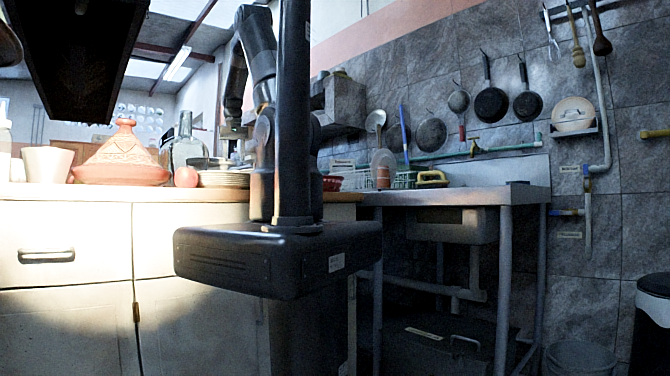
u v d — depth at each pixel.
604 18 1.063
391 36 1.995
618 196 1.049
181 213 0.774
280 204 0.433
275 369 0.553
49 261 0.560
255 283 0.392
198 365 0.762
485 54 1.499
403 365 1.126
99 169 0.697
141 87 5.729
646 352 0.703
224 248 0.423
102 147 0.778
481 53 1.520
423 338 1.108
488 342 1.020
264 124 0.603
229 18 3.722
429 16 1.770
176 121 6.166
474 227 1.049
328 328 0.541
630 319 0.972
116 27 2.017
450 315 1.331
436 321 1.272
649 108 0.956
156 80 5.437
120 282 0.664
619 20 1.017
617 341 0.998
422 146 1.703
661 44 0.903
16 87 4.340
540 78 1.296
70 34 1.800
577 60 1.079
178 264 0.476
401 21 1.932
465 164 1.575
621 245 1.029
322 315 0.537
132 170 0.738
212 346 0.795
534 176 1.308
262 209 0.580
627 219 1.018
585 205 1.148
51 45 2.094
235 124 1.153
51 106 3.194
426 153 1.727
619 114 1.045
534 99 1.285
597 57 1.100
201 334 0.778
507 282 0.872
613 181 1.065
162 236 0.738
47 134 4.727
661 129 0.925
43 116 4.663
